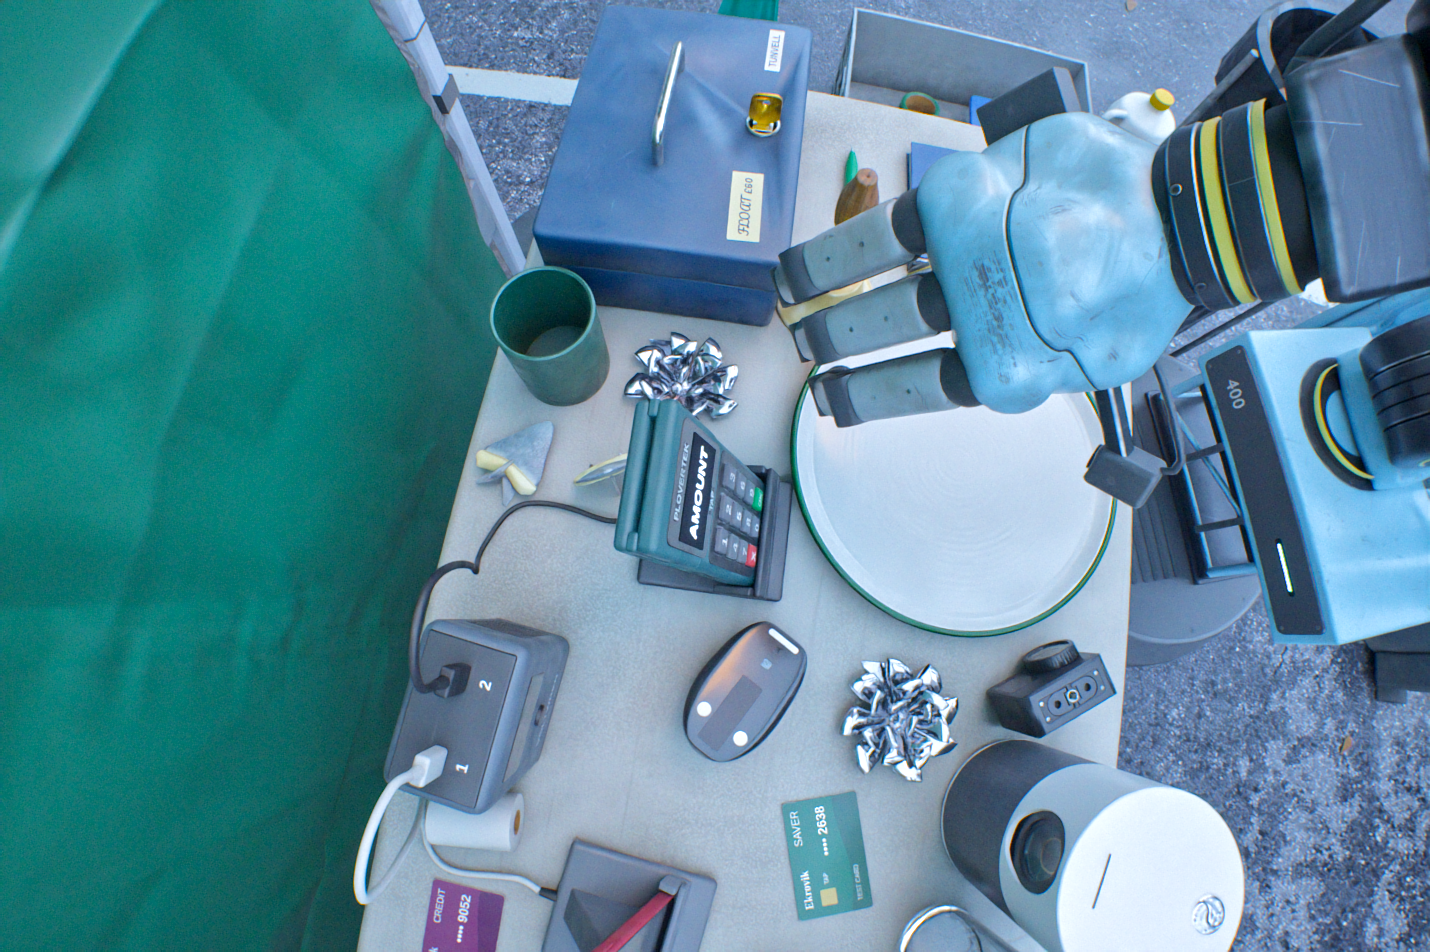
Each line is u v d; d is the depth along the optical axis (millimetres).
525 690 298
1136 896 247
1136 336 173
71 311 240
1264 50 582
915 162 490
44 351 231
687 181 391
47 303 225
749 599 419
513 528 429
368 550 566
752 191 389
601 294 449
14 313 210
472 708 283
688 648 412
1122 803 258
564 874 367
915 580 414
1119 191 153
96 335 256
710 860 380
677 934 358
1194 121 702
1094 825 256
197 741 355
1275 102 579
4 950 222
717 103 407
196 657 355
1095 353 181
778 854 381
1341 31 110
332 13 362
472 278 705
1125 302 164
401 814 384
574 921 345
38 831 240
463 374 731
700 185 390
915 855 380
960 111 1412
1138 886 248
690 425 286
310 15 342
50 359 234
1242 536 773
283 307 390
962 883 376
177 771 338
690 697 368
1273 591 548
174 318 300
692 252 379
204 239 311
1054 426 441
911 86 1400
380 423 551
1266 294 142
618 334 464
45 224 215
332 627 523
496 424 447
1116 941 243
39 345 228
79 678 268
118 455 278
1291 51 674
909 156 504
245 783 417
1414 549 497
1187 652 891
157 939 333
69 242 228
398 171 494
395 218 512
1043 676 373
